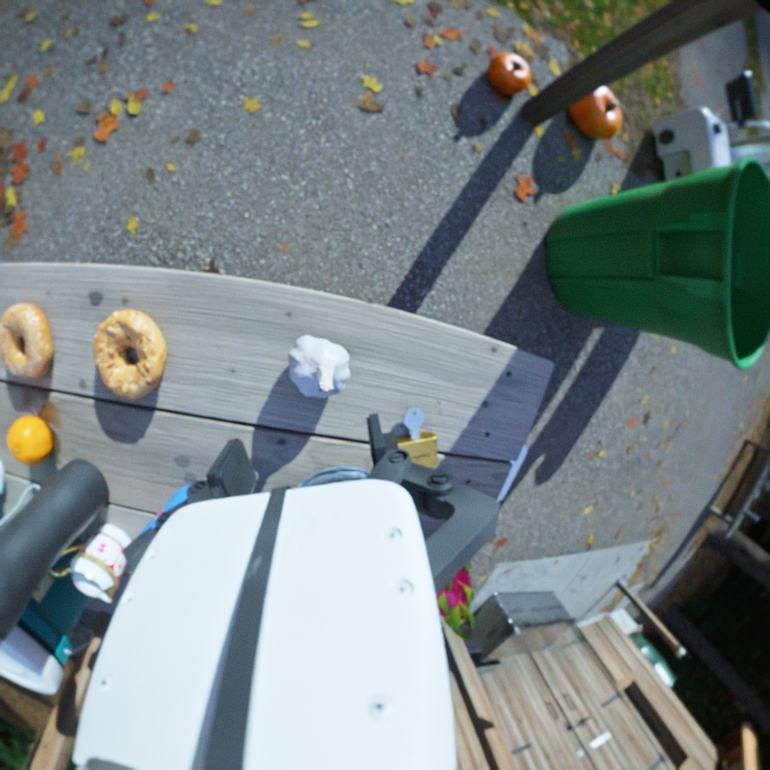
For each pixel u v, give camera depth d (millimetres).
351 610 60
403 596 64
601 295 866
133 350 251
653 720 1504
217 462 144
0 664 153
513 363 337
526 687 1976
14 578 133
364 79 682
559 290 1077
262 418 307
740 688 2242
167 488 316
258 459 324
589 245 809
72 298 212
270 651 50
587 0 481
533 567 1894
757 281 513
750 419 2195
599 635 2554
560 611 1906
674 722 1362
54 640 199
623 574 2496
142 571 74
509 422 368
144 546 105
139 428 282
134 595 65
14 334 187
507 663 2225
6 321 175
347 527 85
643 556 2475
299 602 61
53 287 200
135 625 55
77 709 535
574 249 885
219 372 280
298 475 341
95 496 267
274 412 308
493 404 353
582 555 2022
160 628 54
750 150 523
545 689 1947
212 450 310
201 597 63
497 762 764
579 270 900
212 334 265
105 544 288
